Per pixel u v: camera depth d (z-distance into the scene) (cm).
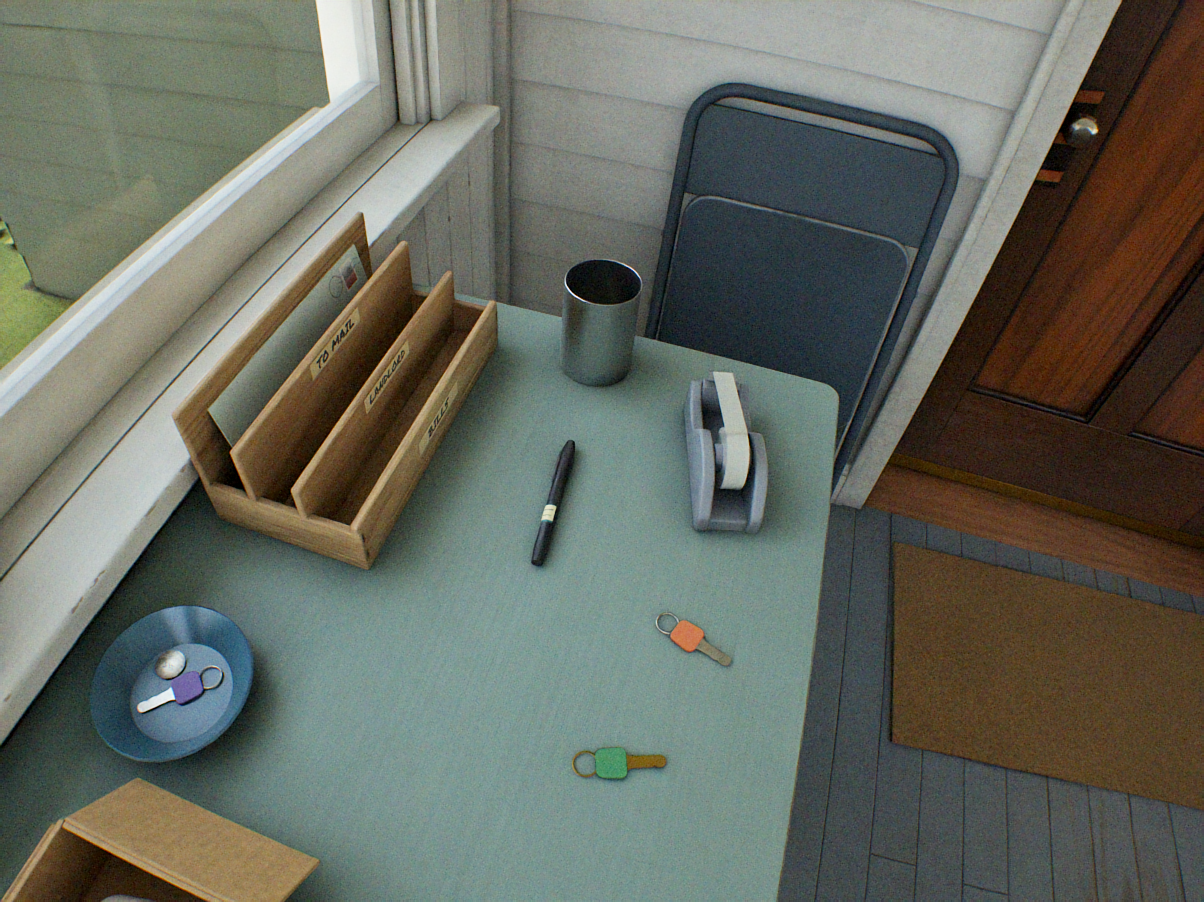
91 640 55.0
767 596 61.4
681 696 55.3
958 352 146.1
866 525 160.9
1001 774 124.2
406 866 46.2
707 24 103.4
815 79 104.7
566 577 61.8
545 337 81.6
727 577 62.5
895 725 129.5
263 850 42.8
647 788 50.5
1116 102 103.9
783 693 55.7
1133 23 95.7
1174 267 119.6
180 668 53.4
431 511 65.5
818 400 77.4
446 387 68.0
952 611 146.0
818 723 130.4
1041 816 119.0
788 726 53.9
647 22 105.8
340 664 55.5
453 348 77.9
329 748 51.1
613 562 63.0
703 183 117.7
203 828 43.0
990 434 157.9
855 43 98.9
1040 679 136.0
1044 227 122.1
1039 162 100.1
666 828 48.7
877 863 114.0
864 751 127.0
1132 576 154.2
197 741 48.9
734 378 71.2
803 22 99.2
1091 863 113.5
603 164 125.9
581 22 109.2
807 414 75.9
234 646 53.8
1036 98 93.7
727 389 69.0
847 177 110.4
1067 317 133.9
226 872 39.7
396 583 60.5
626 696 55.1
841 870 113.2
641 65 111.2
